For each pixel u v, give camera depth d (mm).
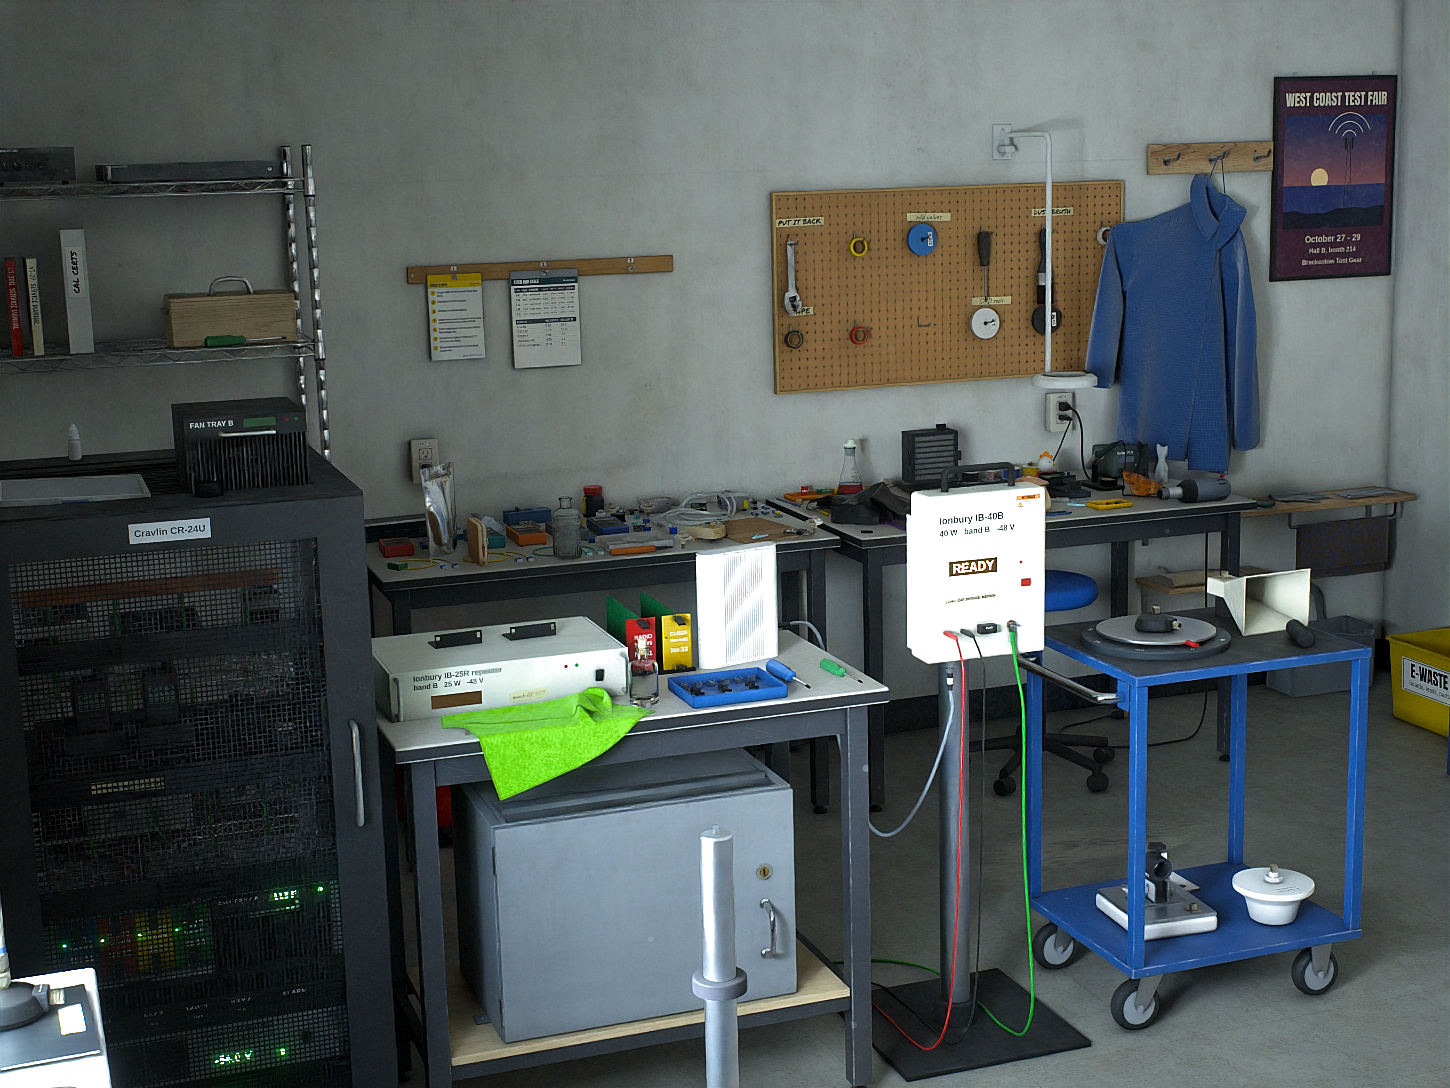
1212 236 6170
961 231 5956
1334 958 4212
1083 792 5567
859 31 5765
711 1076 1992
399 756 3374
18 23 5013
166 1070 3305
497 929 3559
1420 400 6456
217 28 5174
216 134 5216
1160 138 6152
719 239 5727
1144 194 6165
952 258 5960
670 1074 3940
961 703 3976
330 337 5402
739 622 3847
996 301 6032
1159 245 6103
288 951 3274
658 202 5648
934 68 5862
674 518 5614
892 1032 4072
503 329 5558
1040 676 4121
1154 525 5602
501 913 3537
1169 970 4020
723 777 3737
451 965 3939
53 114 5076
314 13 5249
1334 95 6319
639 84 5573
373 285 5418
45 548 3033
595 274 5609
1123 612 6305
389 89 5346
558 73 5492
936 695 6208
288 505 3146
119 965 3237
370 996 3326
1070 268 6098
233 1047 3270
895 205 5870
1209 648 4022
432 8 5349
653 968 3655
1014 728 6187
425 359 5499
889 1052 3983
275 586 5463
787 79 5716
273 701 3567
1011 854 5096
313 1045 3384
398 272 5435
